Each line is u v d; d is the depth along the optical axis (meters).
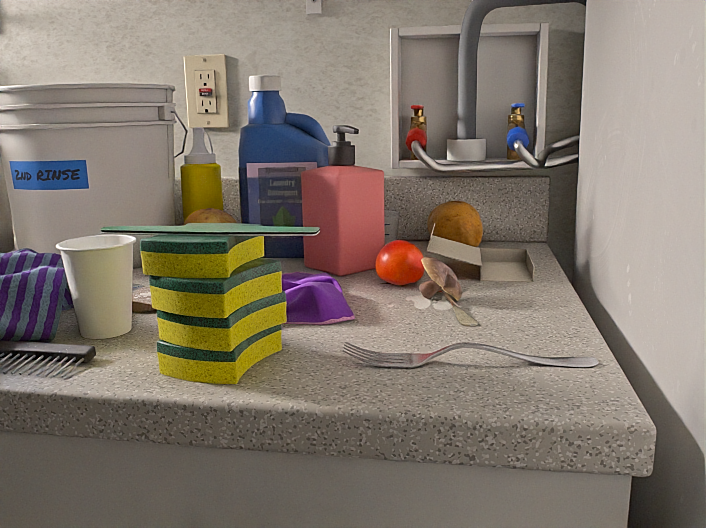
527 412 0.439
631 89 0.610
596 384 0.481
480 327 0.613
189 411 0.469
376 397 0.468
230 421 0.465
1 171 0.976
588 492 0.458
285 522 0.505
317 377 0.505
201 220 0.892
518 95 0.965
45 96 0.787
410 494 0.482
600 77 0.754
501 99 0.971
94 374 0.519
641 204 0.570
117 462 0.519
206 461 0.505
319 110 1.026
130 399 0.477
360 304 0.694
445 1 0.959
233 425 0.465
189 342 0.495
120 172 0.838
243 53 1.026
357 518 0.494
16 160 0.823
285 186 0.892
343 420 0.450
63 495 0.536
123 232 0.516
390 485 0.483
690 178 0.445
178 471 0.511
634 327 0.586
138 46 1.052
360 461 0.483
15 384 0.501
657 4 0.527
